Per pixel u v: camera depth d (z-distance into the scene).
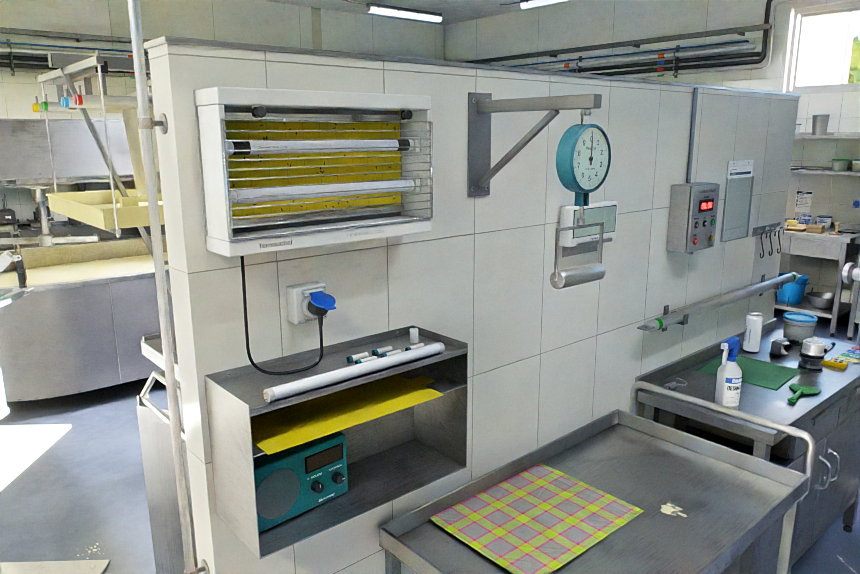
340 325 1.513
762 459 1.913
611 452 2.077
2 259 2.635
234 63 1.249
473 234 1.743
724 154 2.570
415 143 1.466
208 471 1.358
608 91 2.019
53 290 4.128
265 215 1.224
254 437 1.263
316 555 1.581
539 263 1.942
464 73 1.628
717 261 2.683
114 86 7.109
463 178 1.686
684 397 2.129
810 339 2.598
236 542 1.430
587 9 7.986
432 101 1.577
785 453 2.315
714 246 2.644
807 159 6.387
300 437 1.262
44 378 4.205
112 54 6.978
